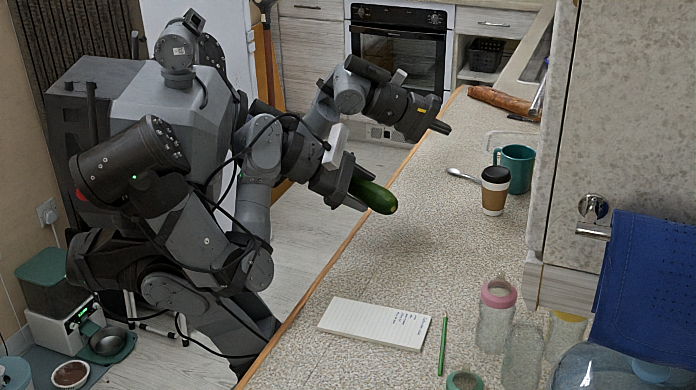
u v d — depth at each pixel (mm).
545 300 638
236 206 1216
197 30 1150
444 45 3352
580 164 555
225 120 1254
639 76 502
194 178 1165
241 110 1453
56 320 2330
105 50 2001
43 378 2321
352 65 1356
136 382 2301
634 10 481
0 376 2126
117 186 1016
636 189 546
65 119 1147
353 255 1387
